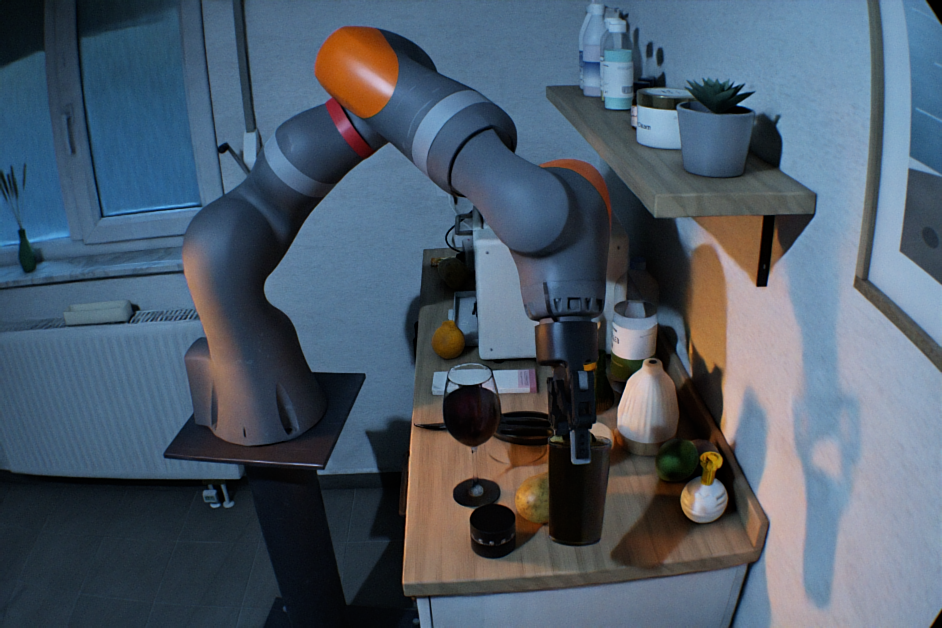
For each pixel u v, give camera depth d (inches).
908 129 21.24
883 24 21.15
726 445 44.17
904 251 22.75
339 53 38.00
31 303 86.44
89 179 84.23
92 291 86.09
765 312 37.81
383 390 93.40
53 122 81.02
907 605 21.33
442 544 40.66
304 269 85.88
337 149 43.59
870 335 26.44
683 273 52.78
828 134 28.56
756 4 33.87
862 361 27.20
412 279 86.87
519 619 40.23
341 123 43.36
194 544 89.30
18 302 86.29
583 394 31.30
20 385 86.05
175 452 51.40
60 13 73.82
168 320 83.07
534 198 31.58
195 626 75.98
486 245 54.63
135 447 90.31
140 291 86.35
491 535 38.58
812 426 32.24
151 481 98.90
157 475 92.37
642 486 44.26
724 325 44.57
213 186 85.26
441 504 43.93
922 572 20.73
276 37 73.94
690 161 32.96
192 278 46.97
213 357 51.60
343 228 83.83
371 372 92.20
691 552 38.49
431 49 75.27
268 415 51.78
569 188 31.86
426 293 73.20
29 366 84.81
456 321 66.79
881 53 21.78
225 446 52.05
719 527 40.10
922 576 20.64
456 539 41.00
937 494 20.64
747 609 40.11
